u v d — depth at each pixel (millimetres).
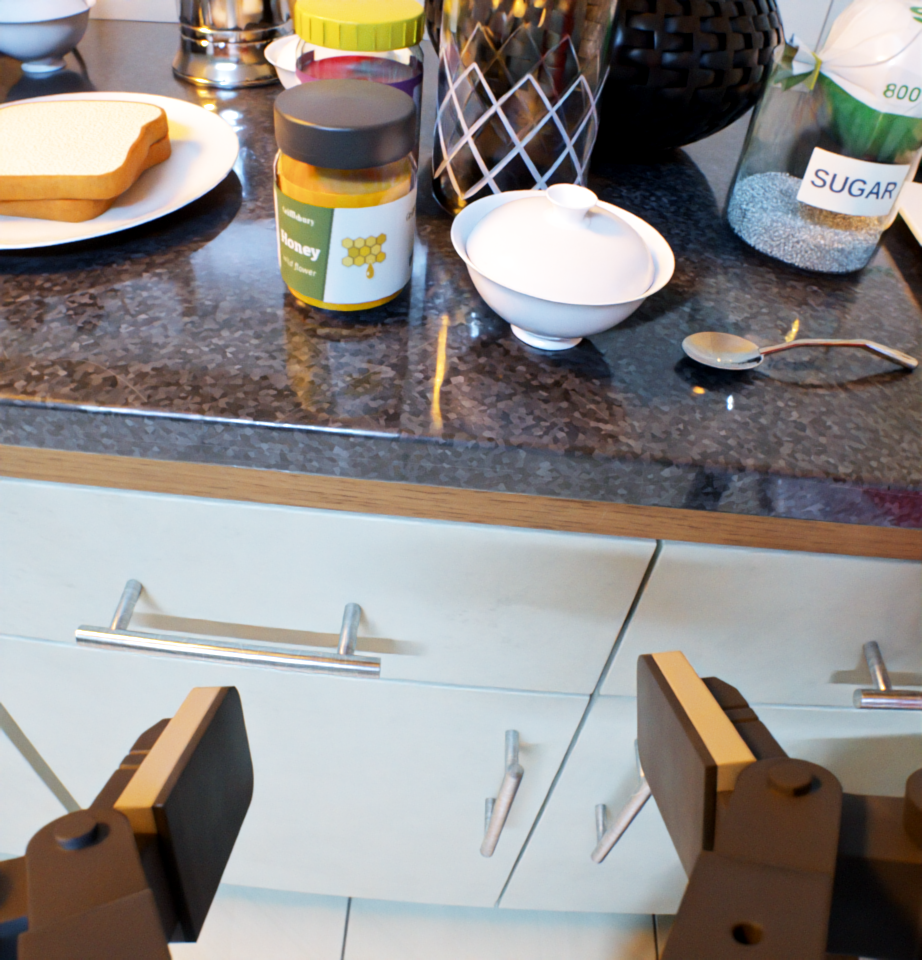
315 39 374
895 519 336
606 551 397
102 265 383
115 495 384
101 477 372
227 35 547
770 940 57
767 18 449
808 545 385
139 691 533
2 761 652
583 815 656
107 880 77
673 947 58
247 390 325
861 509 332
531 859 747
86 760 632
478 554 403
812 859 72
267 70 572
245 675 506
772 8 458
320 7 376
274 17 556
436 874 796
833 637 447
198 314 359
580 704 512
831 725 527
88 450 327
